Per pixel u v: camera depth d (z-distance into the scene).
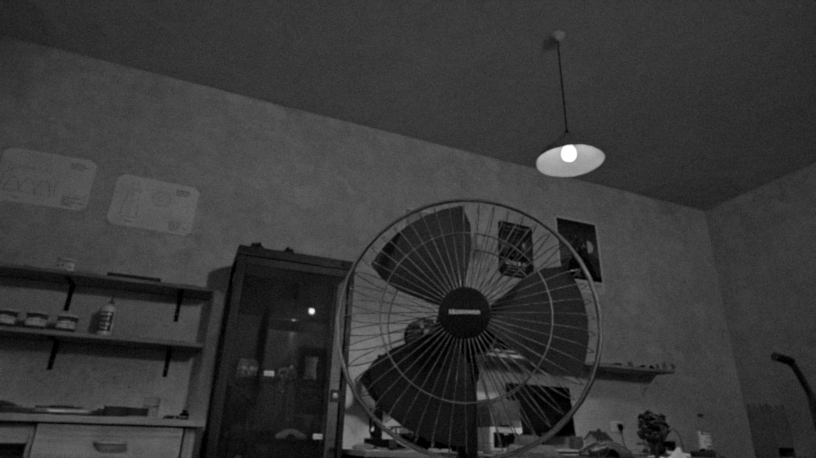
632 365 3.670
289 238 3.173
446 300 0.803
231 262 2.989
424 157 3.777
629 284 4.147
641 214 4.478
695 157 3.975
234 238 3.042
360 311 3.194
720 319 4.423
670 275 4.365
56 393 2.467
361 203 3.448
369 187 3.513
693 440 3.871
